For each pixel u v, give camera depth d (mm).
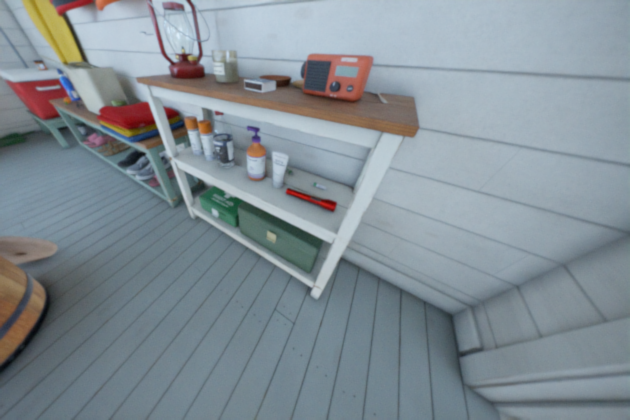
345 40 482
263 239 788
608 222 395
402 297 775
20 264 860
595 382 360
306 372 591
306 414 522
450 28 379
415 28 405
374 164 346
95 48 1226
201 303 743
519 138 403
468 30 368
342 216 554
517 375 457
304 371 592
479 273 599
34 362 597
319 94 423
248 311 724
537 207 447
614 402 357
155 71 996
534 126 384
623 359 325
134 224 1062
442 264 654
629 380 327
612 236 402
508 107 390
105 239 977
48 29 1239
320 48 522
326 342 651
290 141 743
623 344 331
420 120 481
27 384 559
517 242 501
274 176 637
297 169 764
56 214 1114
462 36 375
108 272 837
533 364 437
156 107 688
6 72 1517
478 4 346
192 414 519
